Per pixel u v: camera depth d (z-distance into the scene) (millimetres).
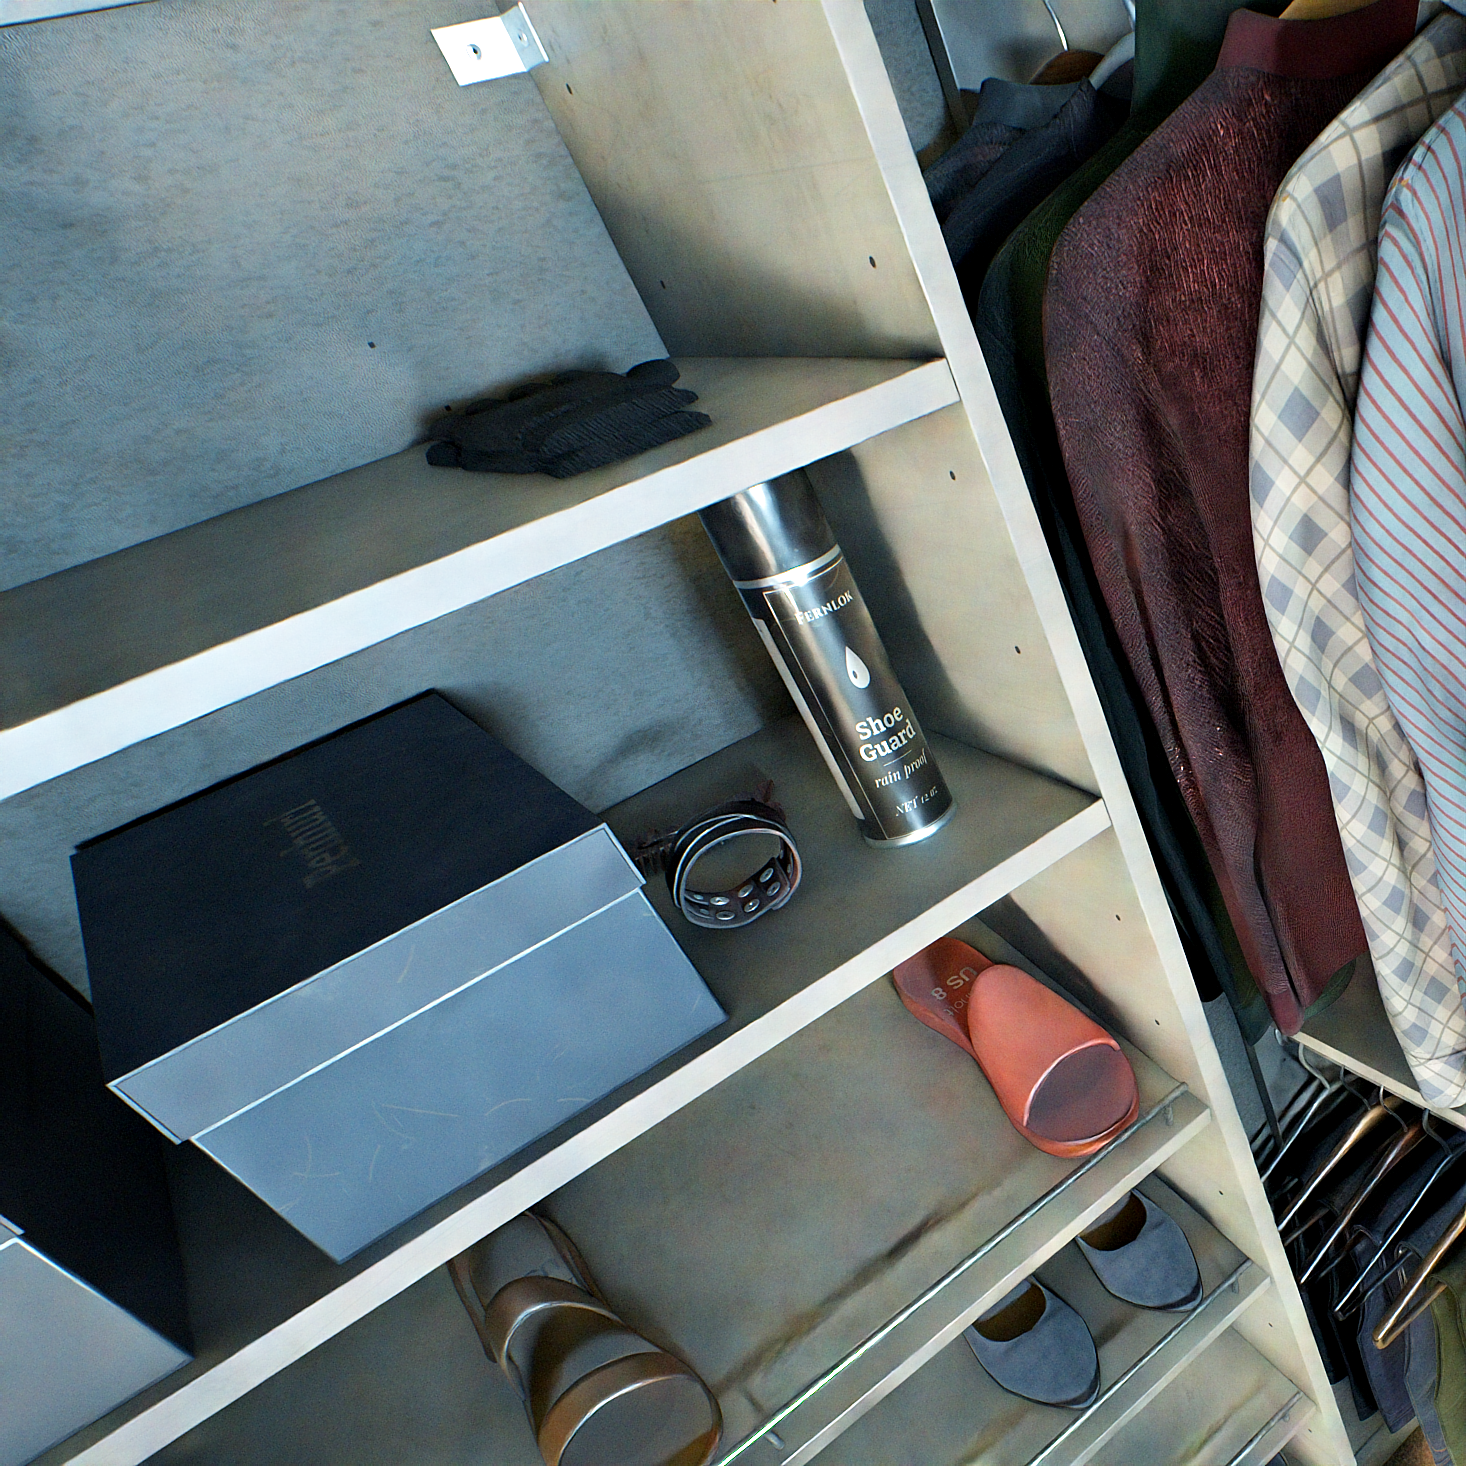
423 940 500
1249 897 857
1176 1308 985
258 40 608
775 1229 824
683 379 681
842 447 534
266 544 552
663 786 858
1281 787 835
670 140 615
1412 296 480
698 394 625
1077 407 652
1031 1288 997
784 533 596
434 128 664
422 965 503
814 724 664
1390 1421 1651
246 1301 520
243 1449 734
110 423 620
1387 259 476
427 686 753
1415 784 680
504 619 768
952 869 679
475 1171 550
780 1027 614
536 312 724
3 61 556
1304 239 512
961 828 714
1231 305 673
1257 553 594
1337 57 659
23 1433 468
